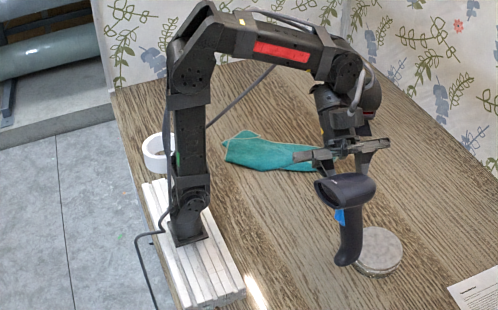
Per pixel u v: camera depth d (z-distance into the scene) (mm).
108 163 2194
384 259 852
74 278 1688
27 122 2255
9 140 2250
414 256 899
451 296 823
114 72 1320
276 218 978
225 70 1435
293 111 1270
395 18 1291
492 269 866
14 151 2260
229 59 1464
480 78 1041
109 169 2162
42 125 2287
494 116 1030
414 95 1314
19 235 1835
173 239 874
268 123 1228
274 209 997
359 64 705
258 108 1280
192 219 824
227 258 849
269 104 1295
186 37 656
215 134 1191
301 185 1053
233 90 1348
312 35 696
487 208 997
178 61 611
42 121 2272
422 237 936
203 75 628
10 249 1775
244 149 1126
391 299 825
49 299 1607
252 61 1479
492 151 1067
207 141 1169
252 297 831
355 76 709
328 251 912
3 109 2243
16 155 2235
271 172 1085
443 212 989
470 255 896
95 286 1666
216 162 1110
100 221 1914
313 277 865
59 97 2427
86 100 2399
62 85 2522
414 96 1316
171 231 888
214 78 1398
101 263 1749
